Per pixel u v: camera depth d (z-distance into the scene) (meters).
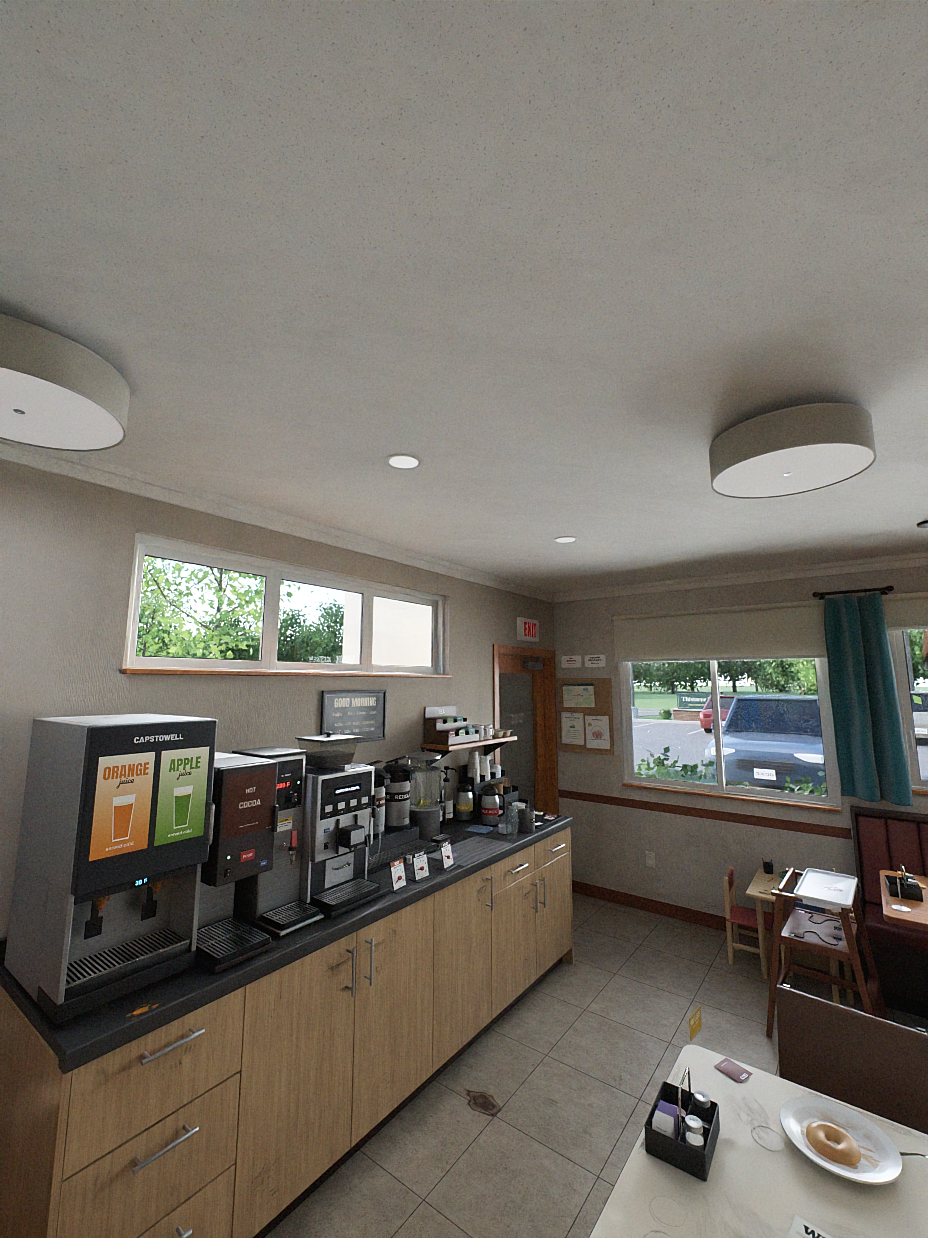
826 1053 1.576
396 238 1.005
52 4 0.659
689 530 2.934
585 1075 2.447
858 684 3.419
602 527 2.879
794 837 3.680
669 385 1.502
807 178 0.885
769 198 0.921
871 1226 1.037
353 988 1.963
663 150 0.838
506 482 2.233
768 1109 1.321
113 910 1.611
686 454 1.956
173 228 0.984
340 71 0.731
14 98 0.765
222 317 1.224
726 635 4.074
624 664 4.599
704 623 4.182
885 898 2.613
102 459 2.007
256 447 1.902
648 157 0.850
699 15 0.669
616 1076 2.441
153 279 1.109
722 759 4.063
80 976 1.432
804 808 3.665
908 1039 1.478
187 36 0.691
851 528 2.892
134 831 1.500
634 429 1.763
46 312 1.208
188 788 1.628
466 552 3.438
